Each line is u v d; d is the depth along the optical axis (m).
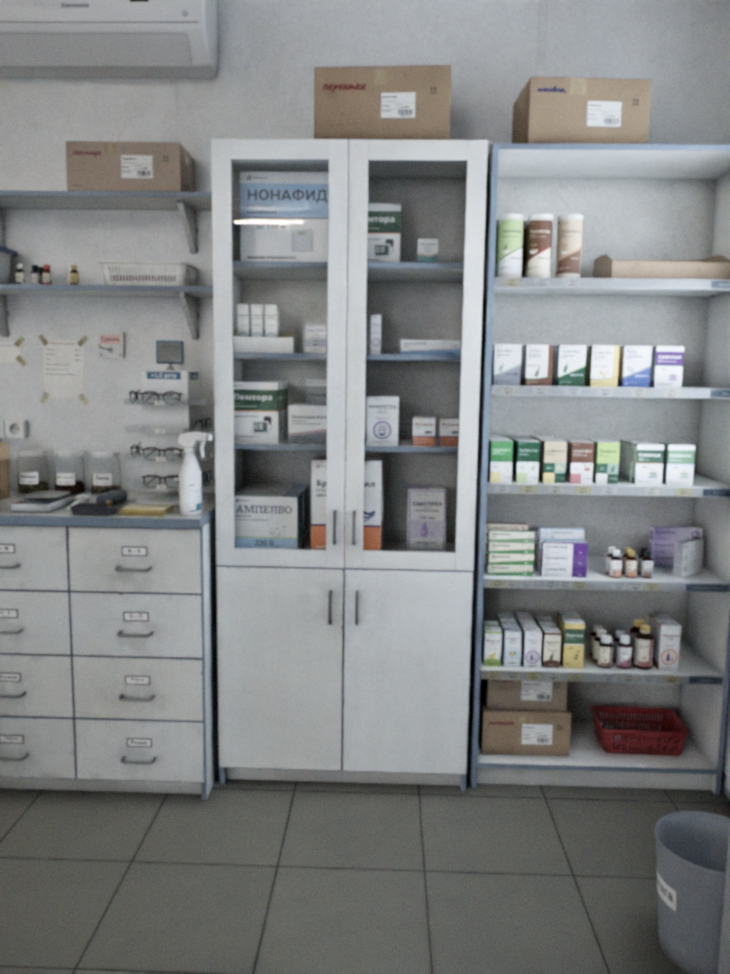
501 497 2.840
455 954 1.868
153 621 2.432
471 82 2.668
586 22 2.631
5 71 2.652
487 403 2.449
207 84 2.695
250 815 2.440
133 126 2.721
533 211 2.703
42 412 2.865
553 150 2.353
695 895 1.770
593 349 2.448
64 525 2.384
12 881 2.111
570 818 2.447
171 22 2.485
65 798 2.522
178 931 1.932
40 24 2.499
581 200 2.694
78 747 2.496
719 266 2.435
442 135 2.357
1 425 2.840
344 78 2.358
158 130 2.720
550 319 2.750
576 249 2.417
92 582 2.421
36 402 2.861
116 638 2.443
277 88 2.690
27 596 2.434
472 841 2.320
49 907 2.011
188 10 2.477
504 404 2.795
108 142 2.521
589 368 2.481
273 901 2.046
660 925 1.883
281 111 2.699
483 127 2.686
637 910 2.030
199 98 2.702
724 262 2.486
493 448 2.497
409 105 2.353
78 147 2.524
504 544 2.543
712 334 2.685
